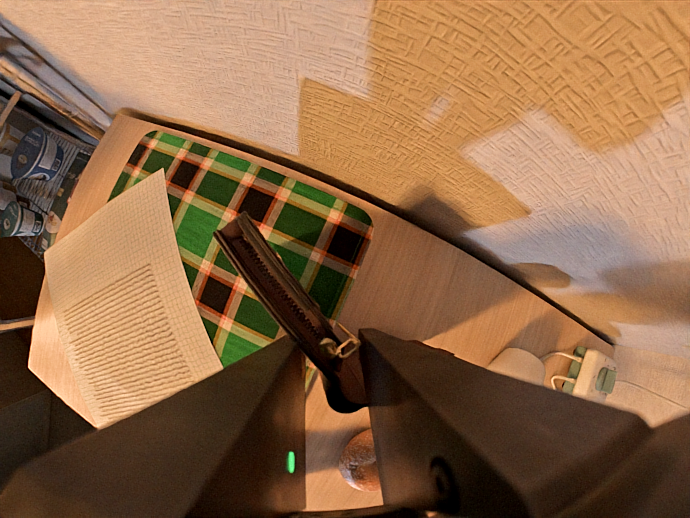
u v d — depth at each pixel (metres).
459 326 0.189
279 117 0.134
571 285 0.159
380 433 0.054
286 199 0.177
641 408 0.157
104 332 0.142
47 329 0.130
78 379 0.131
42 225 0.282
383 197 0.196
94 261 0.146
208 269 0.164
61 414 0.759
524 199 0.104
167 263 0.158
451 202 0.152
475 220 0.157
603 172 0.054
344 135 0.131
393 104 0.091
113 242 0.152
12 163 0.217
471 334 0.190
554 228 0.108
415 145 0.113
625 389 0.194
